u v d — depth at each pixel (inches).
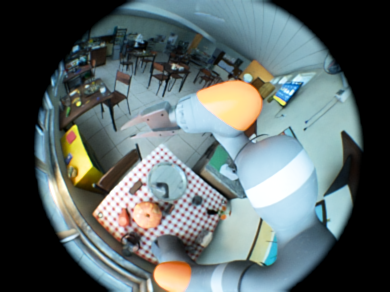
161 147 31.06
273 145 4.21
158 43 164.25
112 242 10.83
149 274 7.84
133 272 6.41
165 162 28.58
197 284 3.46
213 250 19.65
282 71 76.01
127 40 84.18
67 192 6.69
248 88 6.30
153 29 103.71
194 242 20.73
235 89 6.39
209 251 20.14
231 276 3.20
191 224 23.56
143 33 98.73
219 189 34.50
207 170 29.86
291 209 2.66
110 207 15.43
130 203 18.99
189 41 204.25
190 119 7.93
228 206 33.50
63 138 11.62
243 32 48.94
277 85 81.65
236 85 6.54
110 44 58.26
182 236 20.55
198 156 73.82
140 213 16.49
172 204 24.36
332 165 6.92
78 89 17.64
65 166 10.75
